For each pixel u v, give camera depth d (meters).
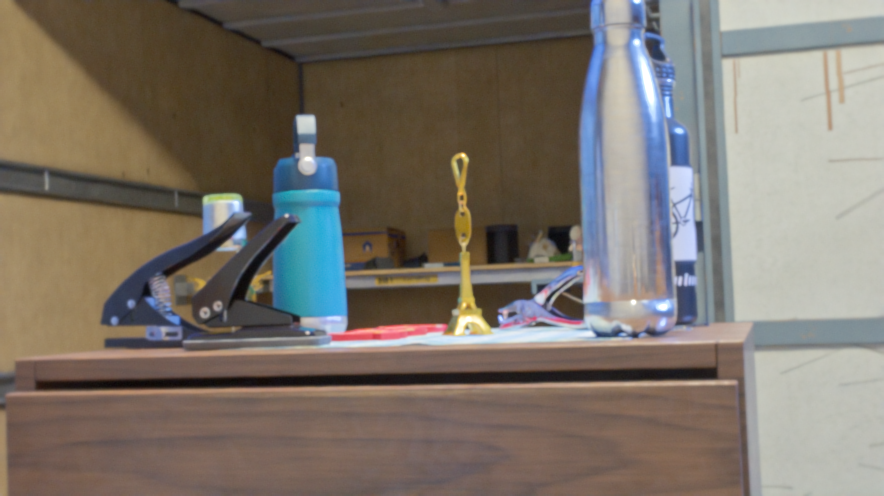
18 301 3.828
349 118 6.169
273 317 0.930
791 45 2.631
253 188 5.624
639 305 0.849
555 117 5.867
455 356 0.822
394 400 0.812
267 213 5.762
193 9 5.151
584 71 5.834
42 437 0.888
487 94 5.967
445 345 0.866
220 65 5.346
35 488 0.888
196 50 5.125
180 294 4.837
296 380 1.268
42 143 3.998
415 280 5.272
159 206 4.686
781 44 2.637
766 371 2.635
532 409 0.785
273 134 5.885
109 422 0.872
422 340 0.909
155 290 1.033
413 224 6.053
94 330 4.247
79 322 4.158
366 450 0.816
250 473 0.840
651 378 1.165
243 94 5.567
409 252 6.054
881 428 2.565
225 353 0.872
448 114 6.020
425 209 6.037
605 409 0.772
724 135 2.664
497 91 5.953
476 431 0.795
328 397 0.825
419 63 6.072
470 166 5.979
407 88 6.086
